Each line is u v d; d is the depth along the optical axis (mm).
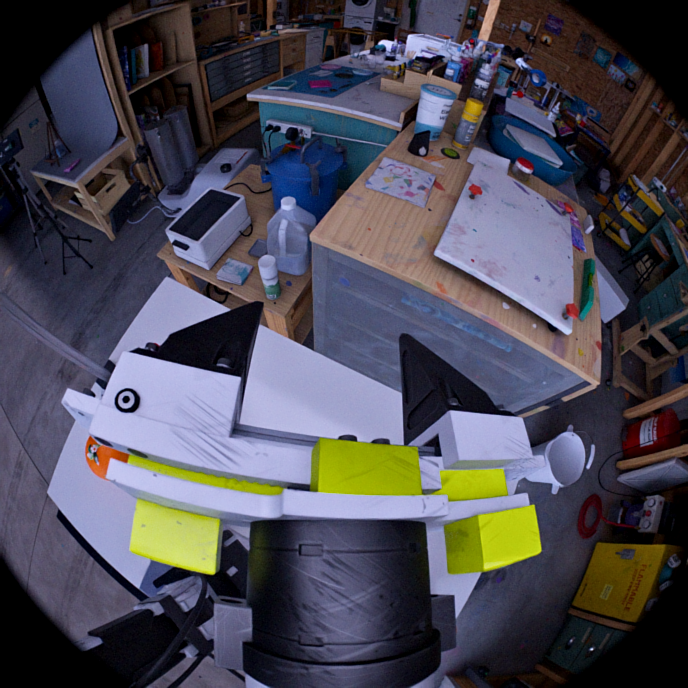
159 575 350
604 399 1485
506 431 110
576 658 543
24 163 1501
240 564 379
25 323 254
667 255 1509
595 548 1053
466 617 956
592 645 528
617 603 613
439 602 69
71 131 1290
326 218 583
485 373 841
